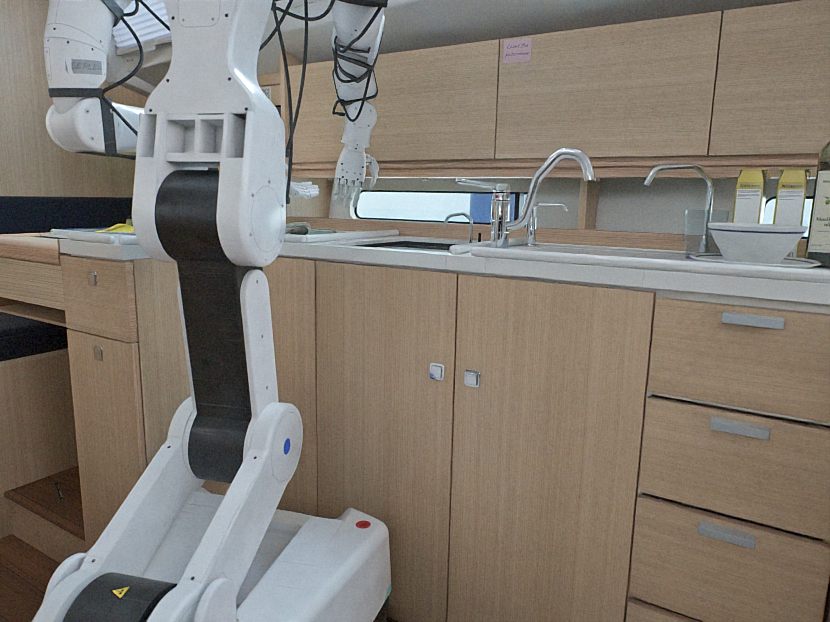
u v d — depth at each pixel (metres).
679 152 1.384
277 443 1.072
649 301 0.987
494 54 1.584
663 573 1.040
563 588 1.146
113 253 1.246
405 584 1.354
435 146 1.714
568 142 1.514
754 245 0.974
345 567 1.052
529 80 1.544
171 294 1.331
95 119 1.005
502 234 1.237
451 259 1.169
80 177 2.336
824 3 1.207
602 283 1.022
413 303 1.233
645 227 1.643
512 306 1.117
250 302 1.016
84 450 1.427
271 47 1.952
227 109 0.936
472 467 1.215
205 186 0.936
